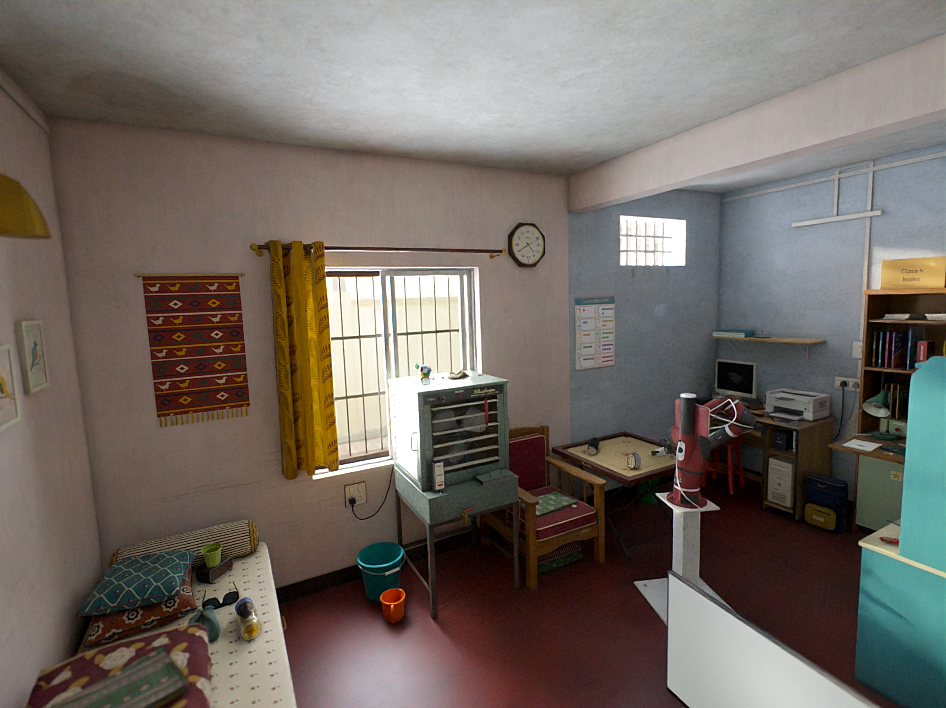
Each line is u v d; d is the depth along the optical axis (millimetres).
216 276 2517
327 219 2764
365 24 1525
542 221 3483
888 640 2001
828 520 3375
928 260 2946
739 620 1672
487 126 2472
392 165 2920
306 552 2863
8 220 1382
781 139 2206
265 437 2701
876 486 3244
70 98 1984
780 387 4077
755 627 1626
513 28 1576
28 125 1929
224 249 2528
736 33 1654
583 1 1444
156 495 2471
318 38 1597
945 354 2944
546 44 1684
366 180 2853
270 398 2696
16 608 1471
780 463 3646
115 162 2280
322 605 2773
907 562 1921
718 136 2477
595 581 2916
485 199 3245
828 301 3701
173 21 1475
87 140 2224
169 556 2135
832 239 3643
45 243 1999
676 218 4151
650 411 4194
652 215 4010
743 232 4255
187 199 2431
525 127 2506
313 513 2864
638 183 2967
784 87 2114
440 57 1749
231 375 2585
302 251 2555
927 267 2953
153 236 2375
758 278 4169
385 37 1604
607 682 2156
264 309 2644
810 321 3826
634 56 1791
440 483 2601
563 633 2477
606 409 3940
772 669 1572
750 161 2341
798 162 3397
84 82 1849
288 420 2590
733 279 4373
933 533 1842
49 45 1584
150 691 1346
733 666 1712
